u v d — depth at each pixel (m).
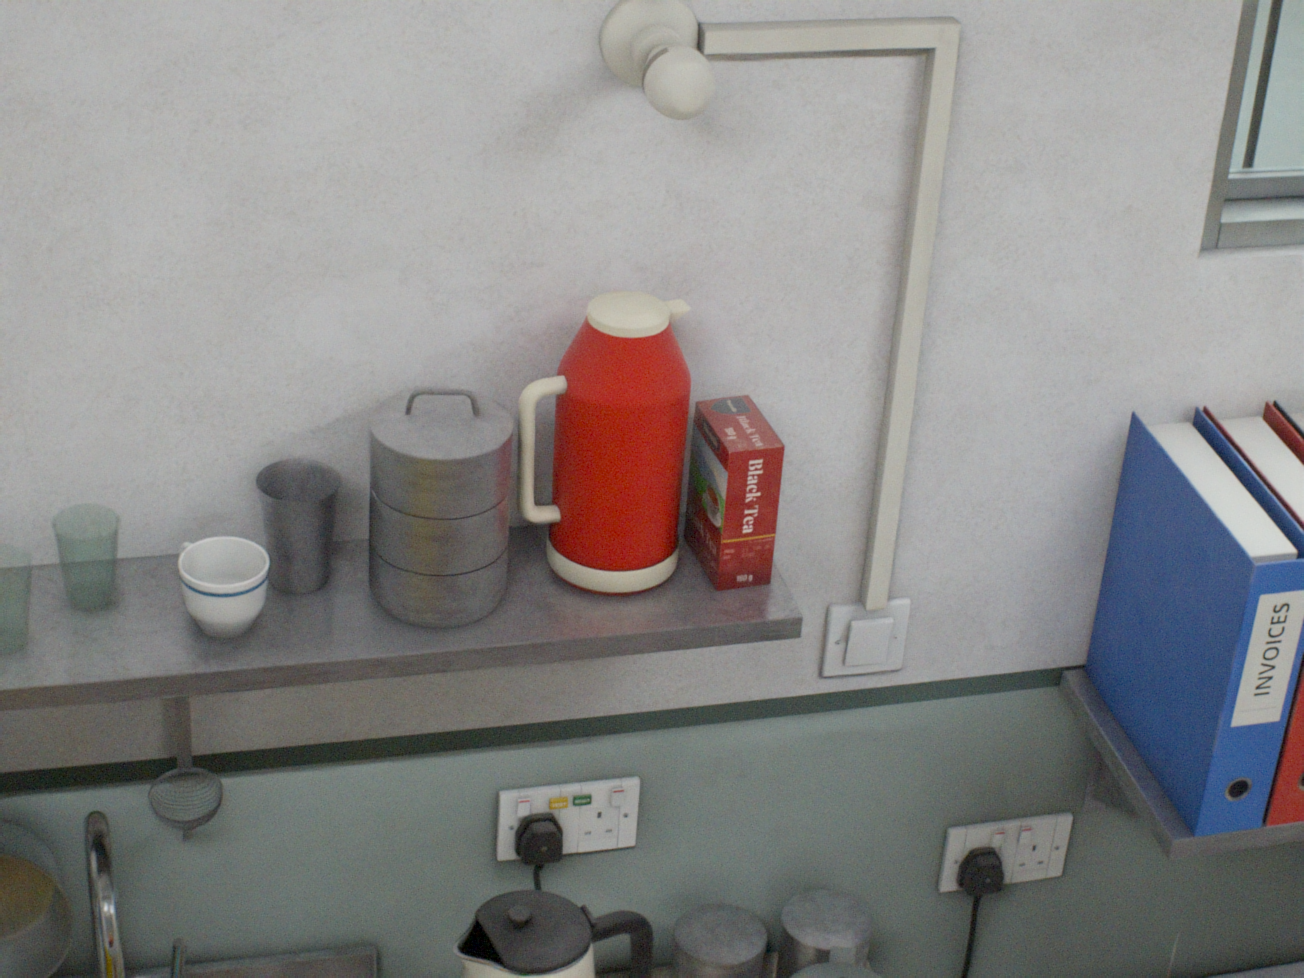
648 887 2.695
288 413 2.301
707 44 2.199
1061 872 2.831
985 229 2.392
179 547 2.342
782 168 2.304
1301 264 2.506
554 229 2.277
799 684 2.609
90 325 2.207
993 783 2.747
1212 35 2.348
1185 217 2.442
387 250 2.245
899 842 2.755
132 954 2.567
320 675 2.220
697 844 2.682
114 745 2.433
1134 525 2.545
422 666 2.242
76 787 2.446
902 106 2.304
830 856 2.739
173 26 2.091
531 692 2.527
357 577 2.329
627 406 2.228
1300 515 2.398
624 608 2.315
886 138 2.316
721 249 2.330
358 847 2.570
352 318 2.270
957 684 2.663
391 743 2.515
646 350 2.226
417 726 2.513
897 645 2.604
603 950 2.725
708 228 2.316
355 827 2.556
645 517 2.292
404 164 2.208
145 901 2.537
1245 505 2.408
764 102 2.266
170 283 2.207
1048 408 2.514
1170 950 2.957
